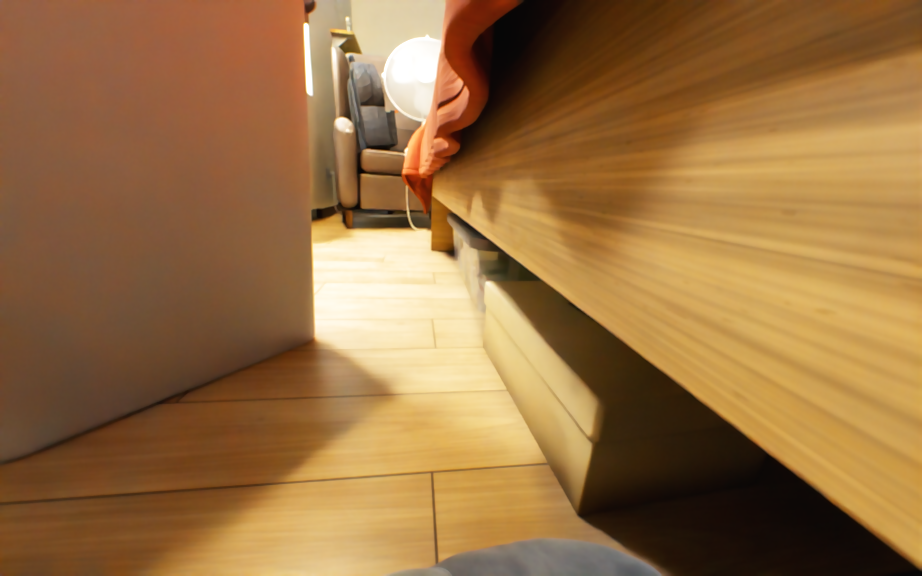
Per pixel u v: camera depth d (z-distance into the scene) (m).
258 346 0.468
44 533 0.244
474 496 0.293
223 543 0.244
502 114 0.248
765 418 0.060
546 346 0.326
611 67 0.109
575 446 0.282
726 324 0.068
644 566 0.202
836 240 0.050
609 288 0.109
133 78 0.302
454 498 0.290
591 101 0.122
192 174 0.356
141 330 0.352
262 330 0.468
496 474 0.317
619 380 0.274
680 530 0.274
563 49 0.146
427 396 0.427
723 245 0.069
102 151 0.297
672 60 0.083
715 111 0.071
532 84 0.184
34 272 0.281
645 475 0.282
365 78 1.685
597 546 0.213
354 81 1.717
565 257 0.141
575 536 0.264
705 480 0.302
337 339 0.564
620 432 0.253
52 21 0.258
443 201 0.760
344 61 1.949
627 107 0.101
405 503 0.283
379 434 0.358
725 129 0.069
